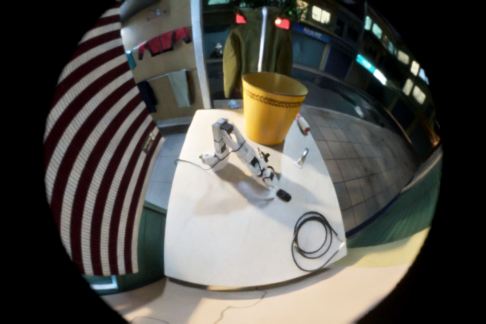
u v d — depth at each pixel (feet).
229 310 0.496
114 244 0.216
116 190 0.333
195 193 1.493
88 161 0.182
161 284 0.710
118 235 0.266
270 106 1.337
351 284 0.357
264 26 1.480
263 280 0.865
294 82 1.628
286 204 1.442
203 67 1.847
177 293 0.639
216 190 1.537
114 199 0.309
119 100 0.326
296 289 0.779
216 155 1.483
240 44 2.063
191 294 0.710
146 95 3.929
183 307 0.401
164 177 4.187
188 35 2.343
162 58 3.062
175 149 5.039
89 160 0.188
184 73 3.588
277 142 1.975
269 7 1.095
